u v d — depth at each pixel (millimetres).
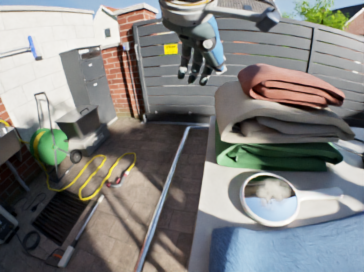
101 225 901
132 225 919
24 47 930
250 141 269
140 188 1204
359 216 146
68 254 658
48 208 963
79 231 839
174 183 1242
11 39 803
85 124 1513
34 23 985
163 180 1275
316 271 109
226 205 239
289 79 230
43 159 1086
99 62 1778
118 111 2417
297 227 172
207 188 274
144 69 1780
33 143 1111
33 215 876
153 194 1151
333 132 233
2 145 729
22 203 954
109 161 1510
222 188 271
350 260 100
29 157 1188
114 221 937
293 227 181
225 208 234
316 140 248
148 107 2061
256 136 255
